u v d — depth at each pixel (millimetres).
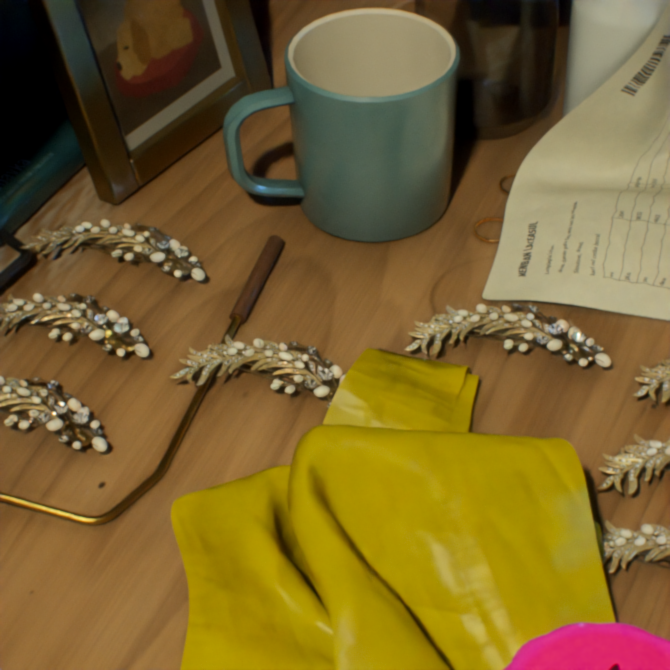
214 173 907
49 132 902
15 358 807
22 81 1011
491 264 846
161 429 770
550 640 572
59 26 822
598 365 791
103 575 709
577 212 844
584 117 866
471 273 841
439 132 823
